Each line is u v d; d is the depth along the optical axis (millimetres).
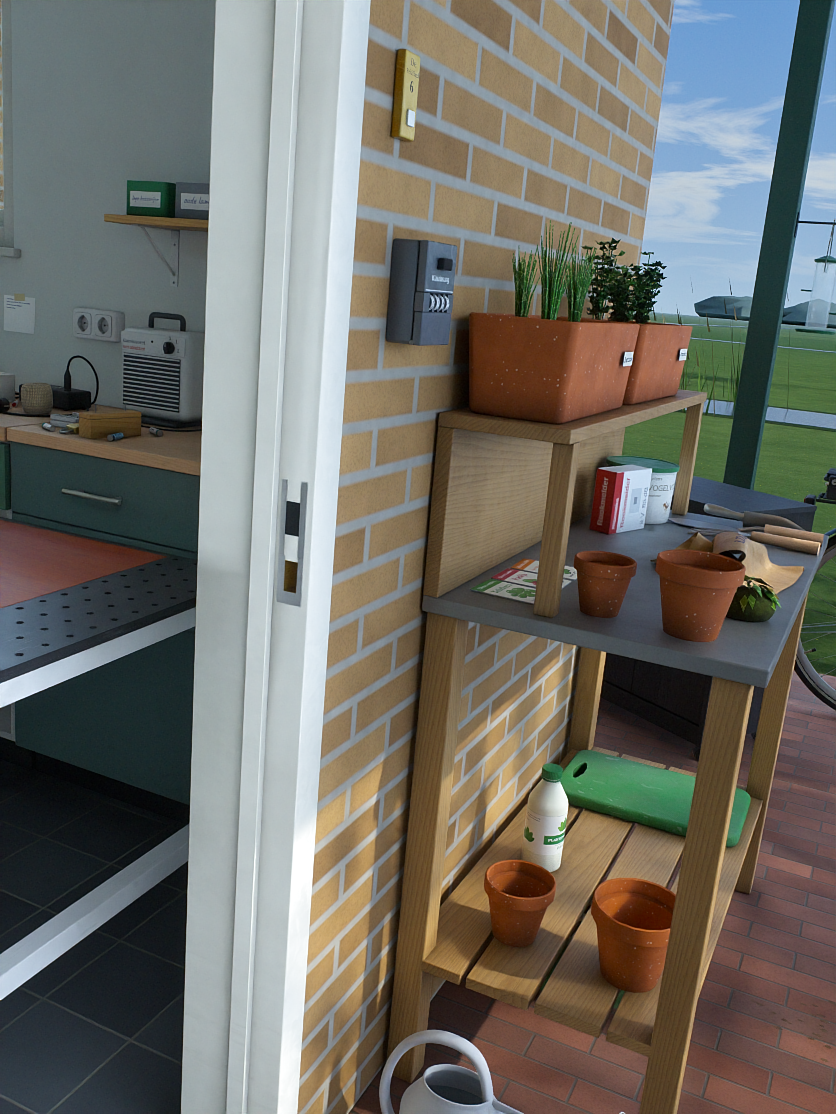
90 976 1903
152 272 2703
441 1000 1922
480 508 1592
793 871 2480
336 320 1143
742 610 1499
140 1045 1745
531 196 1627
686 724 3056
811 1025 1940
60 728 2477
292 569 1224
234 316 1171
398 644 1477
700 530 2099
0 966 1579
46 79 2732
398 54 1162
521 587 1584
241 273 1156
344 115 1080
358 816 1461
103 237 2751
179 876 2243
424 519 1479
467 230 1430
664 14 2119
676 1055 1487
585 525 2083
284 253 1114
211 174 1148
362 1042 1639
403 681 1519
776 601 1514
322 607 1237
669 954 1461
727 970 2082
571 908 1830
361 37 1082
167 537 2219
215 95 1127
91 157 2718
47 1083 1647
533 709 2187
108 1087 1649
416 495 1439
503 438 1627
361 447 1264
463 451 1486
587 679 2434
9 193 2888
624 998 1603
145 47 2580
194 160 2582
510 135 1505
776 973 2086
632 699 3225
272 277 1126
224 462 1216
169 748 2335
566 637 1425
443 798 1594
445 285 1282
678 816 2139
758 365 3602
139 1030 1779
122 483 2244
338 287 1133
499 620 1465
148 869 1869
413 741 1599
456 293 1435
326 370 1143
